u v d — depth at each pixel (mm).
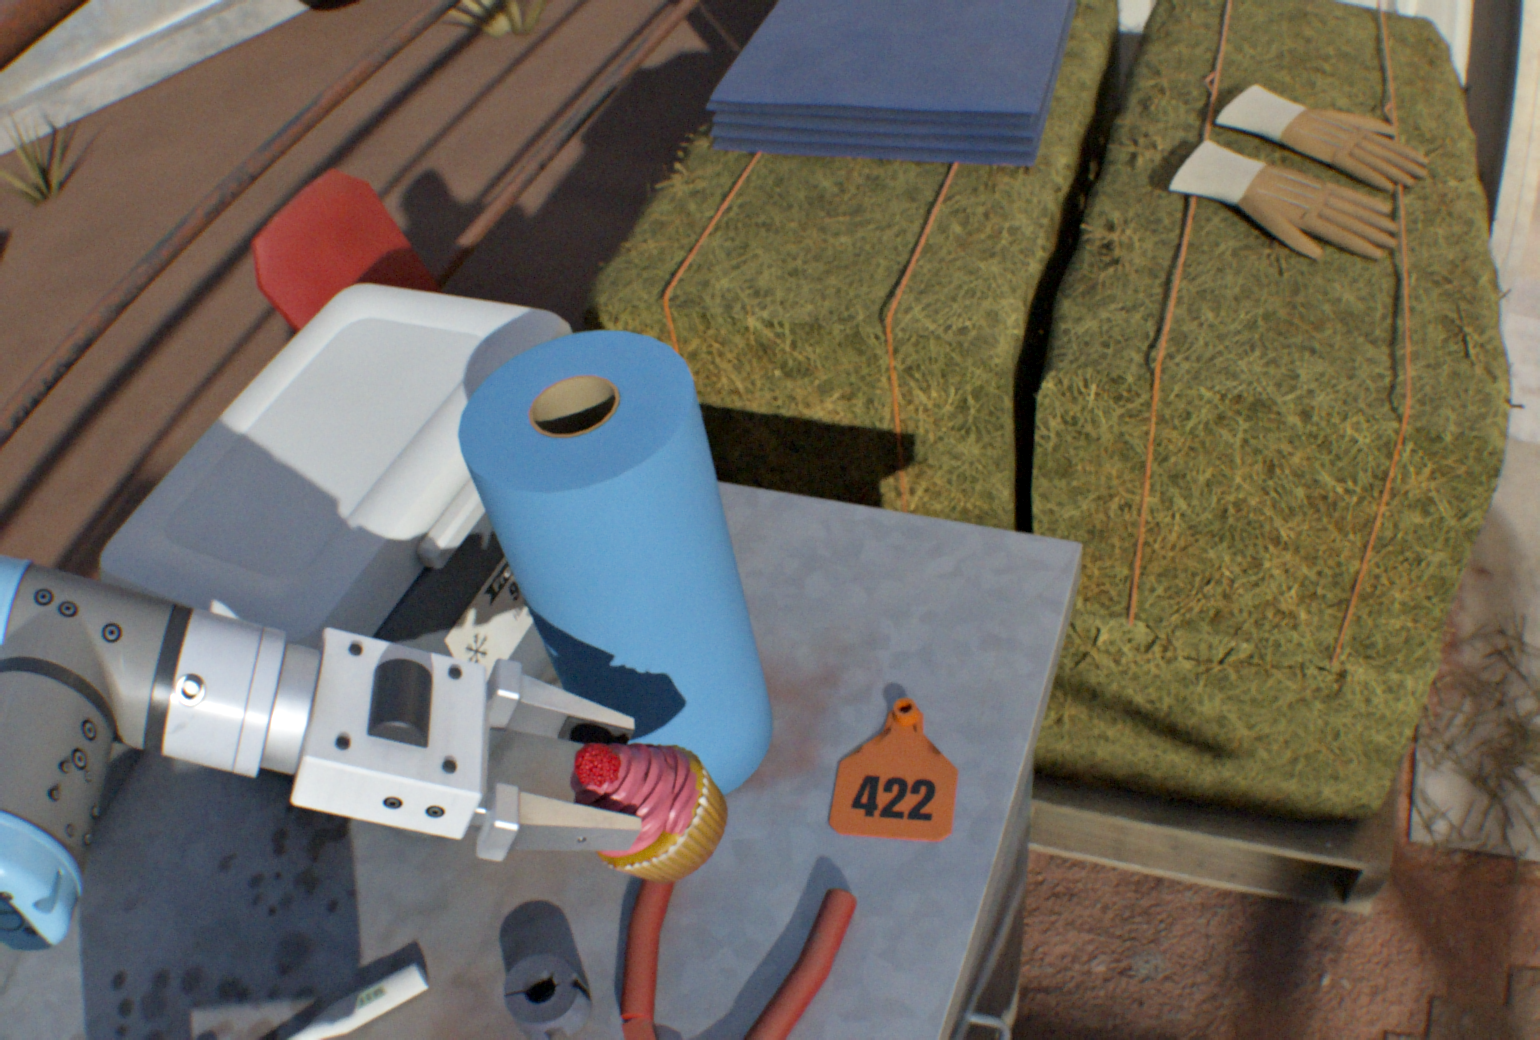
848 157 1330
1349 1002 1439
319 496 697
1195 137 1285
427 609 708
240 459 732
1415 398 982
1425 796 1615
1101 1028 1483
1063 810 1564
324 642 514
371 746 486
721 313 1180
